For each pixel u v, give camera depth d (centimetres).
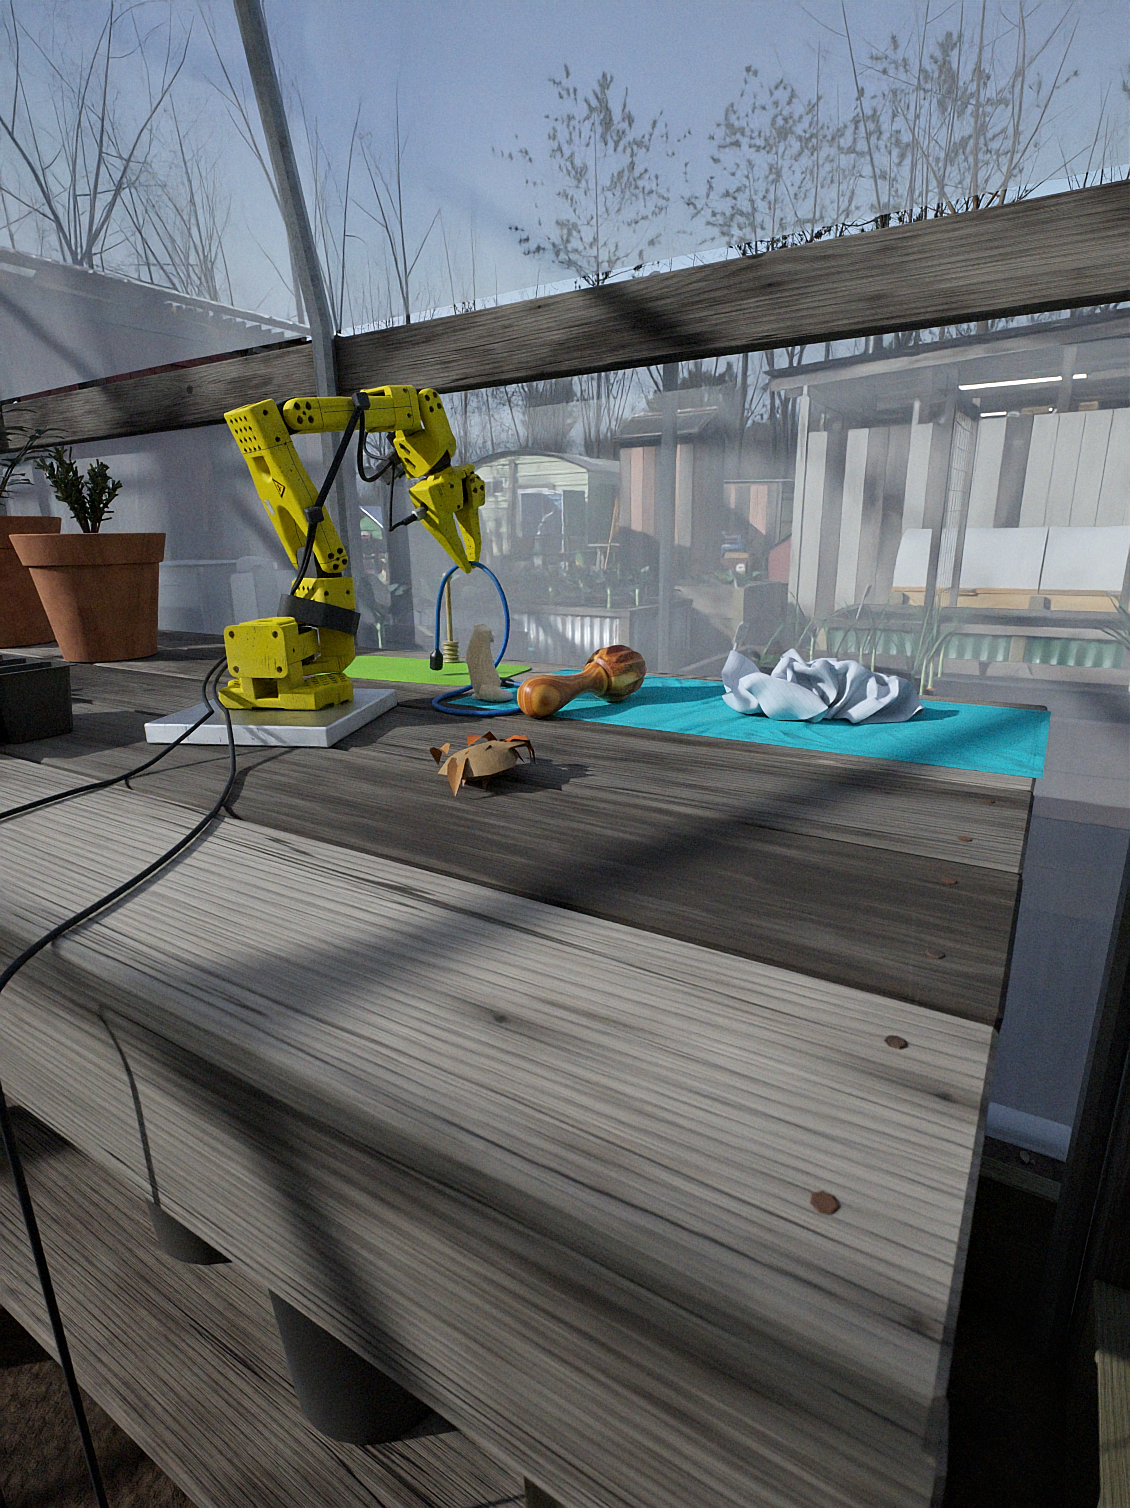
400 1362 24.8
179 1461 57.9
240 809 46.5
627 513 921.4
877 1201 18.8
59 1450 85.8
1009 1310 99.3
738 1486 18.1
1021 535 81.2
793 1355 16.3
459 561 80.3
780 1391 16.7
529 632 116.8
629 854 39.1
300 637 65.7
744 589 626.9
